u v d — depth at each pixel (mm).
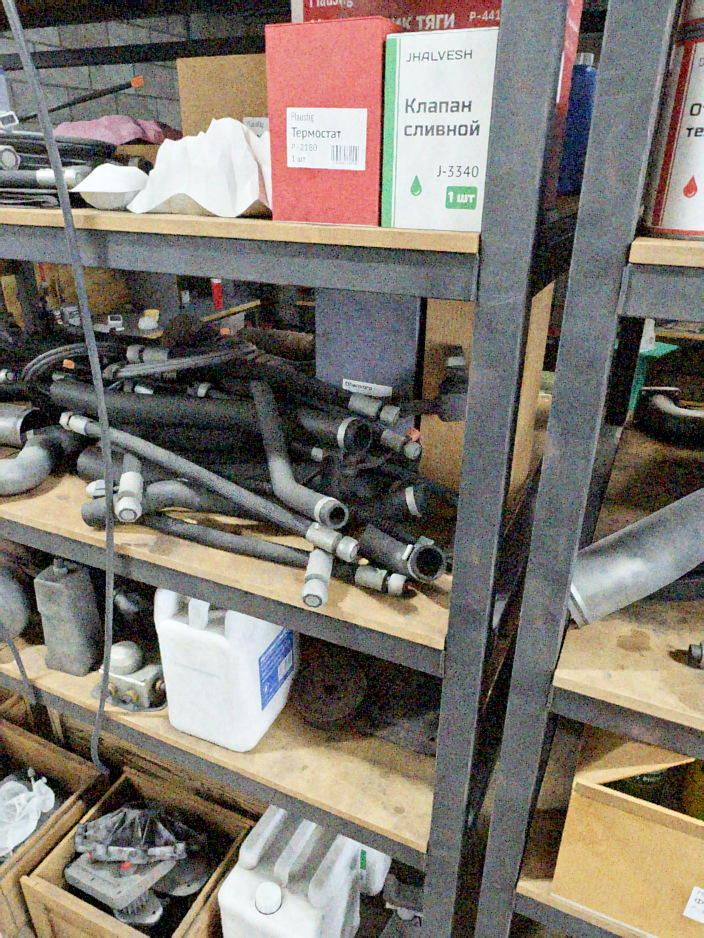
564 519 745
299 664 1353
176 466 1057
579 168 1406
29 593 1526
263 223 756
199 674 1167
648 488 1293
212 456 1256
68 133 1216
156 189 855
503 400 721
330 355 1250
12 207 941
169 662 1188
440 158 665
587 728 987
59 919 1633
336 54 667
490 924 1067
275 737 1252
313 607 923
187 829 1692
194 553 1067
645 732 806
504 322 689
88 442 1418
